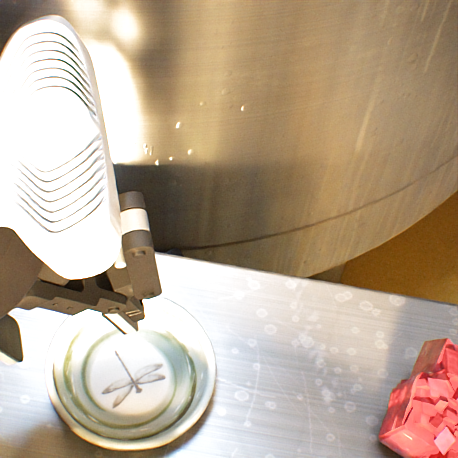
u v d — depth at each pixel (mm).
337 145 826
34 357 632
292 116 771
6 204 340
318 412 626
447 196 1054
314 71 731
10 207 339
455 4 733
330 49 716
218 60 697
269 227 903
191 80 711
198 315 653
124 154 778
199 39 676
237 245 915
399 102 811
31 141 346
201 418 620
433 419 573
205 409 622
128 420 606
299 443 616
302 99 756
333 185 878
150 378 621
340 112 786
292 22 680
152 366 625
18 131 348
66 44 356
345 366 642
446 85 829
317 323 655
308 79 737
